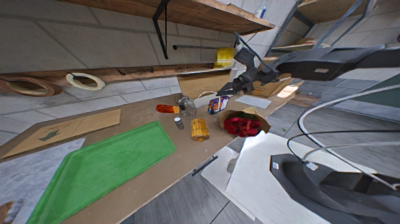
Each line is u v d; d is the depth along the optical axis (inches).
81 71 15.22
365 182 6.55
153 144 11.88
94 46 14.40
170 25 17.47
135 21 14.76
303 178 8.68
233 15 15.31
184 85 20.12
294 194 8.93
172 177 8.54
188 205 25.35
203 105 21.46
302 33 49.16
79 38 13.13
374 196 5.39
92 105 20.36
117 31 14.53
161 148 11.29
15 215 6.55
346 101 64.78
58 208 6.58
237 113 16.20
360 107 61.58
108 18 13.19
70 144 12.31
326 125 53.21
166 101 24.89
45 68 13.47
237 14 15.24
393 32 41.07
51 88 13.55
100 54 15.37
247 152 13.38
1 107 13.91
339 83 59.67
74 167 9.10
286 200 8.76
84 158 10.34
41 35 11.51
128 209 6.75
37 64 12.86
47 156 10.79
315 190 7.85
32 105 15.48
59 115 18.49
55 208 6.48
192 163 9.65
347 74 55.65
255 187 9.71
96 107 21.11
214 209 24.53
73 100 17.93
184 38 20.39
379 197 5.29
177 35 19.30
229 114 14.36
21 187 8.10
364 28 45.24
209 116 17.64
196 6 12.41
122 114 19.26
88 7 11.82
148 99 26.60
